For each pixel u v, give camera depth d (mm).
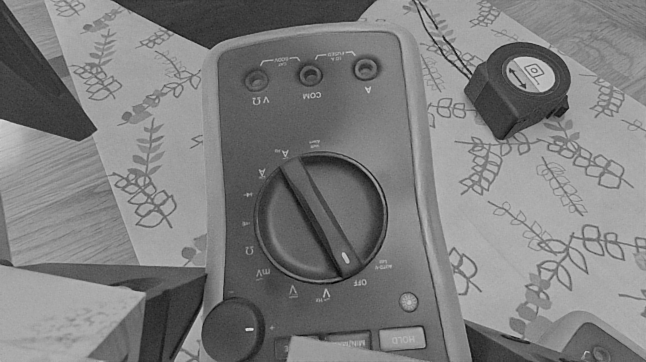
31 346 60
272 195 135
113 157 348
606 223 302
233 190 135
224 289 125
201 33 447
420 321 119
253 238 129
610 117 364
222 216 132
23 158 350
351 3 470
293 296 123
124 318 71
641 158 337
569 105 374
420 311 120
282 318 122
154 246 298
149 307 82
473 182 321
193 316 124
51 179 337
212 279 127
